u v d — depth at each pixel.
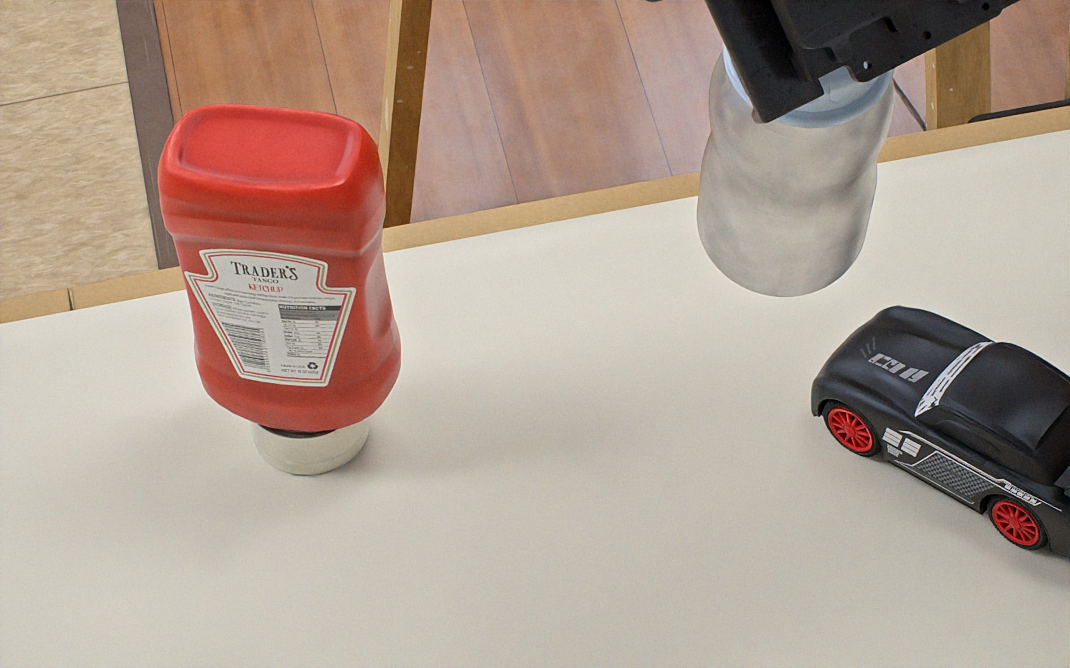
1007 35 2.665
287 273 1.196
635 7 2.712
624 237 1.363
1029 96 2.617
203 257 1.201
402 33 2.272
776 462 1.279
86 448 1.304
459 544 1.261
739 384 1.306
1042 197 1.365
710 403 1.301
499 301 1.344
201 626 1.242
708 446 1.286
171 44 2.716
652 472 1.279
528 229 1.370
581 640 1.227
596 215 1.373
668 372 1.313
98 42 2.723
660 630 1.228
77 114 2.667
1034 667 1.206
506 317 1.338
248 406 1.259
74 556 1.268
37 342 1.344
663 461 1.282
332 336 1.222
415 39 2.281
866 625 1.224
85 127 2.656
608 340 1.326
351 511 1.275
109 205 2.595
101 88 2.686
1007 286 1.333
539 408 1.304
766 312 1.331
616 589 1.242
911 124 2.603
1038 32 2.666
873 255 1.349
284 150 1.178
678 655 1.220
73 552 1.269
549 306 1.340
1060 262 1.340
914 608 1.228
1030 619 1.221
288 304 1.210
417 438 1.298
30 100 2.682
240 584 1.254
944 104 1.777
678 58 2.668
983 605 1.227
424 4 2.245
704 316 1.332
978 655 1.212
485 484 1.280
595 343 1.325
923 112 2.611
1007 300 1.328
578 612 1.236
